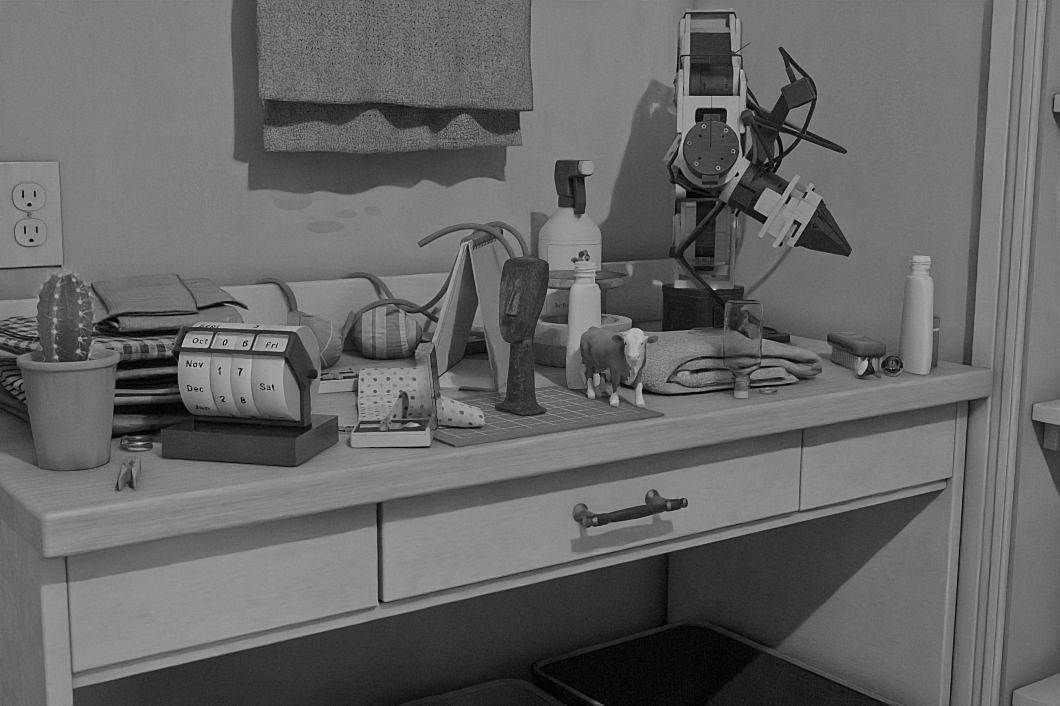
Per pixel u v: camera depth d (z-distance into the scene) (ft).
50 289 3.460
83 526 3.133
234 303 4.236
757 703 6.147
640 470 4.267
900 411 4.843
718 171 4.763
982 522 5.259
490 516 3.945
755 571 6.216
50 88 4.747
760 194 4.991
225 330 3.597
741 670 6.219
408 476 3.642
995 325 5.131
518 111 5.470
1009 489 5.166
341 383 4.575
